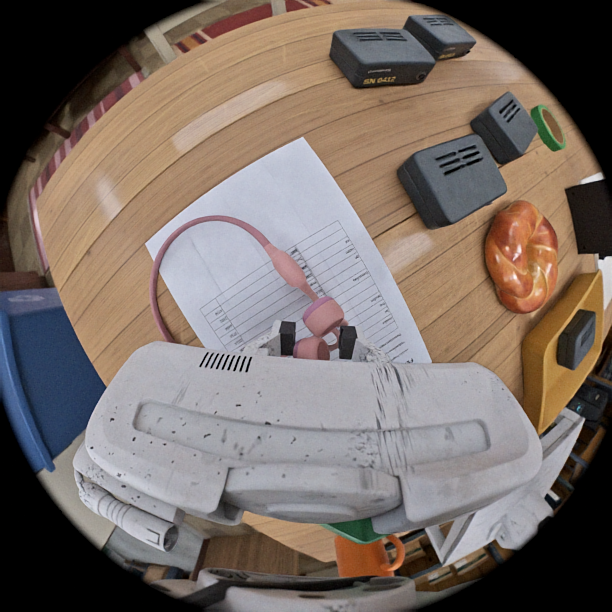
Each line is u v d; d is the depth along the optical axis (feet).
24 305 0.995
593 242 0.492
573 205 0.542
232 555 3.175
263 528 0.728
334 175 0.532
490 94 0.484
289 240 0.551
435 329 0.610
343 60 0.411
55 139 2.114
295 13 0.399
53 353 1.206
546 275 0.493
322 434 0.231
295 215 0.542
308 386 0.286
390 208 0.552
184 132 0.483
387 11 0.397
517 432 0.180
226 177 0.517
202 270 0.549
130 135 0.463
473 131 0.517
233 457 0.195
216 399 0.253
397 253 0.571
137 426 0.200
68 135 2.116
